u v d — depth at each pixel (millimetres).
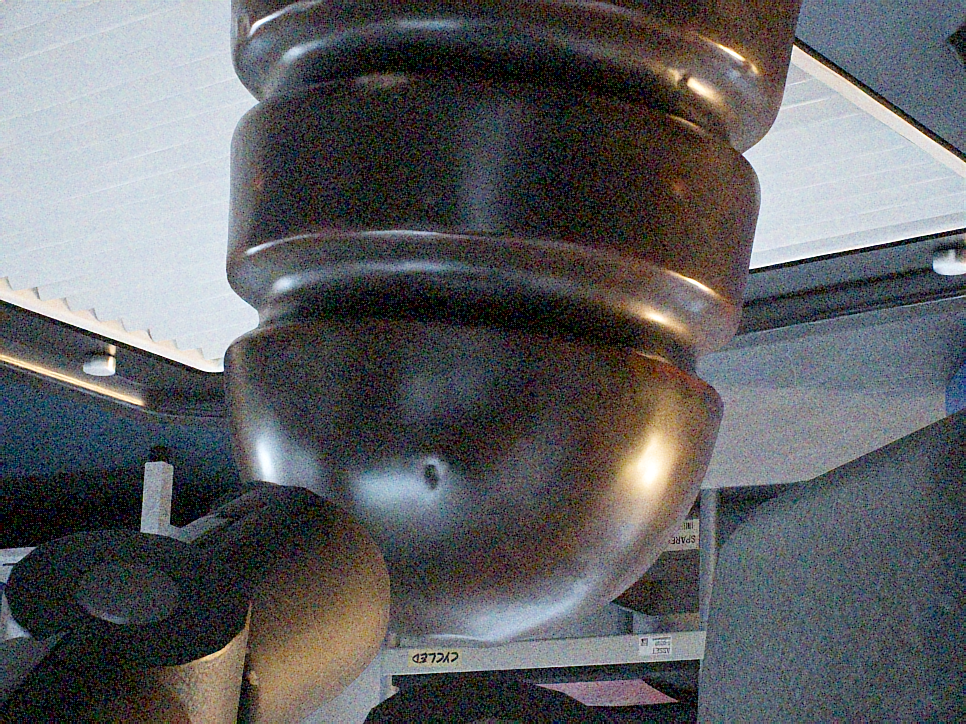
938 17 316
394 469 254
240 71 287
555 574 261
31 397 4192
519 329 253
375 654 207
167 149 383
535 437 253
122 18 329
